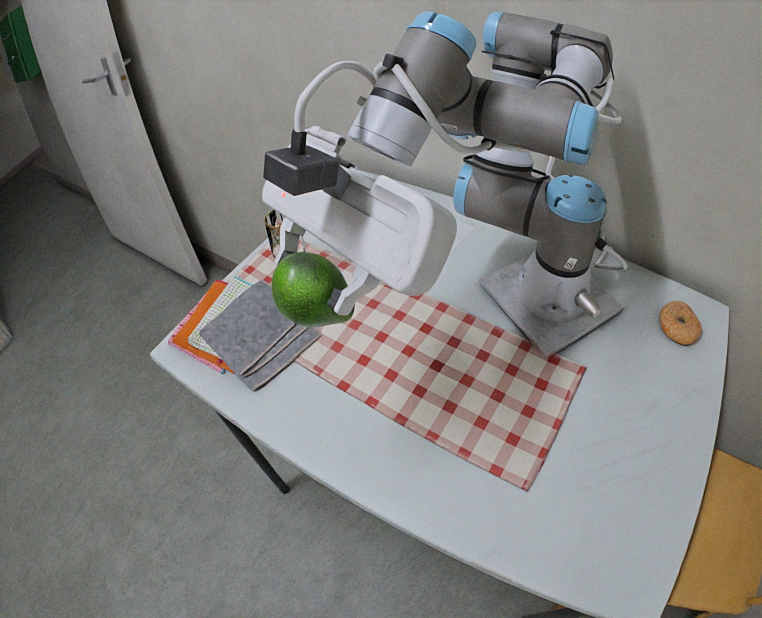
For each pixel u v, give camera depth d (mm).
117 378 1590
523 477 545
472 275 790
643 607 395
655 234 734
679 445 537
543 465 555
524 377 645
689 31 448
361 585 1075
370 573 1098
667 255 744
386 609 1023
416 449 591
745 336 719
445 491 548
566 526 494
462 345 693
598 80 468
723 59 439
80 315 1844
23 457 1338
